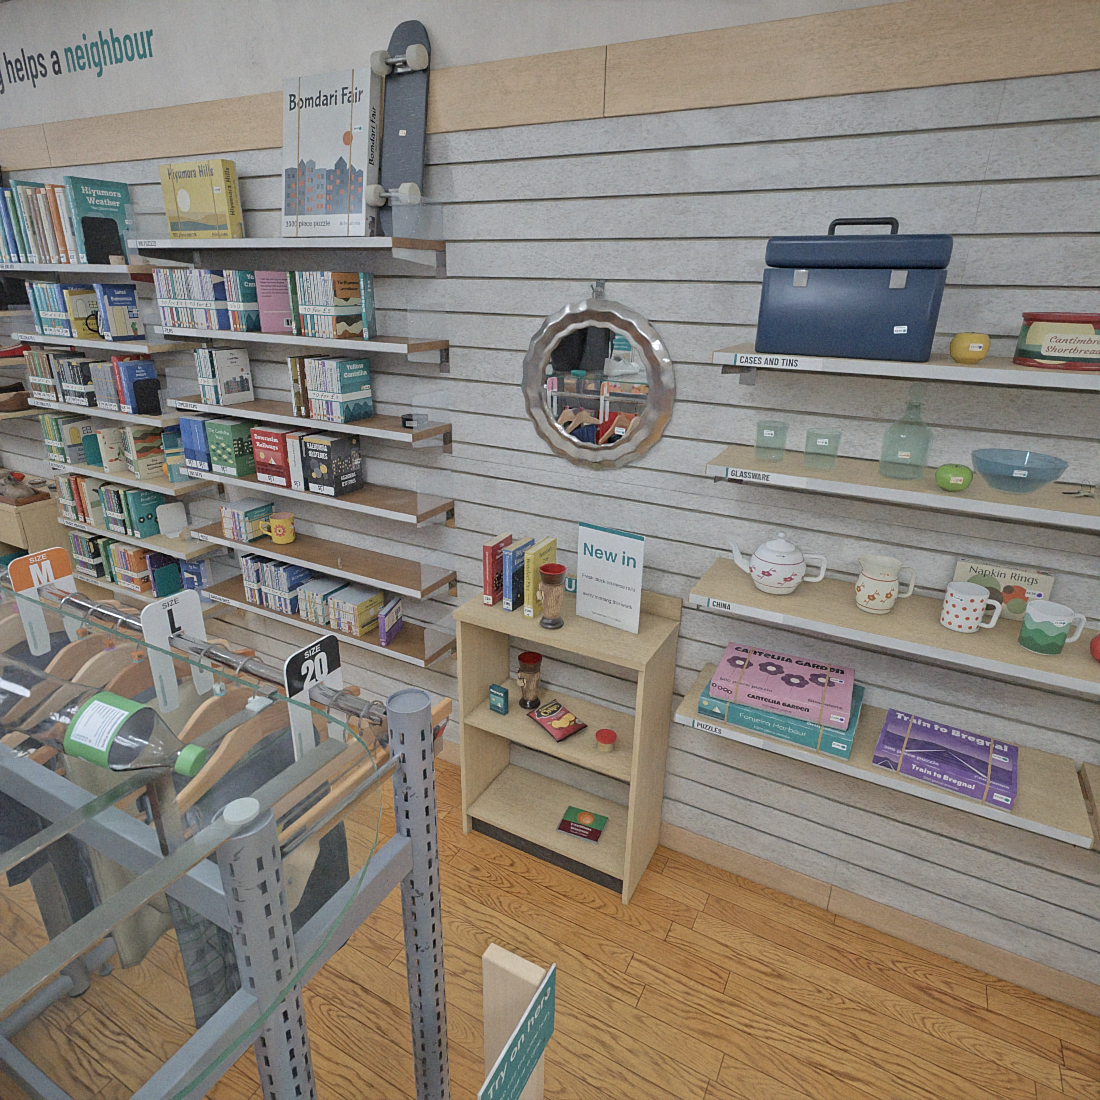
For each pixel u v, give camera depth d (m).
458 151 1.958
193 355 2.704
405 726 0.866
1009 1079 1.703
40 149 2.783
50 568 1.258
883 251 1.338
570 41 1.745
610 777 2.408
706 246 1.725
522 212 1.924
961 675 1.752
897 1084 1.687
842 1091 1.670
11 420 3.558
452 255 2.068
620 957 1.986
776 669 1.834
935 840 1.917
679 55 1.614
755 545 1.901
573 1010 1.841
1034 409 1.511
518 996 0.852
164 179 2.394
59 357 2.870
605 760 2.055
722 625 2.022
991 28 1.349
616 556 1.948
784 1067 1.718
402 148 1.972
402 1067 1.703
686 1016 1.831
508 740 2.561
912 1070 1.717
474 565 2.397
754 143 1.618
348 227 2.053
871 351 1.399
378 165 2.032
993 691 1.728
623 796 2.400
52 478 3.544
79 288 2.746
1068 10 1.292
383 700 2.850
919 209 1.499
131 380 2.685
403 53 1.929
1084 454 1.494
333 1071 1.692
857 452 1.706
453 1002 1.856
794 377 1.721
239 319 2.305
